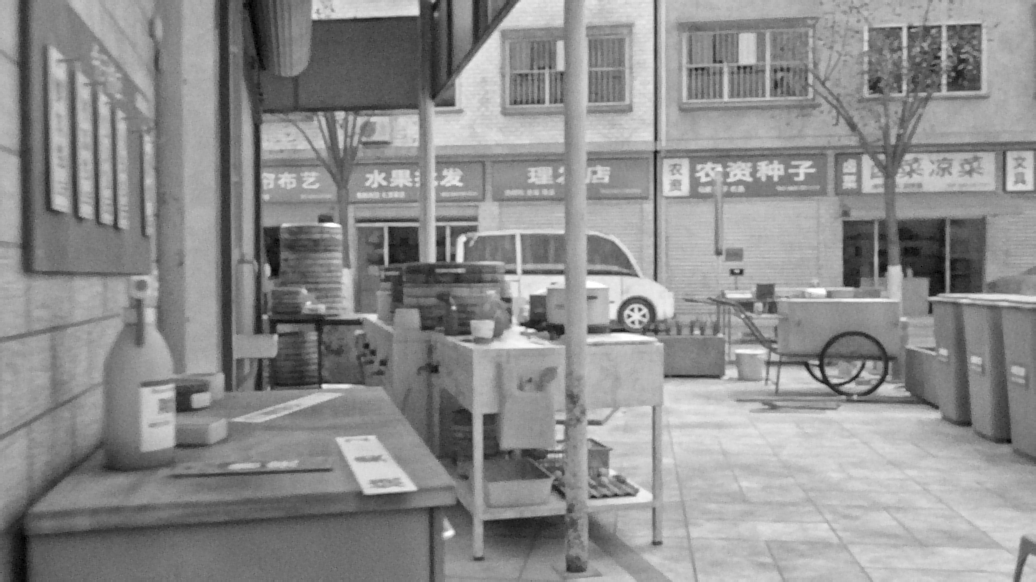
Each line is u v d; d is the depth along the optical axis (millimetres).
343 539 971
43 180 989
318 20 7060
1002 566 3113
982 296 5932
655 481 3373
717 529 3583
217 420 1251
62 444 1109
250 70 4474
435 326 4285
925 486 4292
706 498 4080
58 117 1025
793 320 7485
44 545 896
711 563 3161
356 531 974
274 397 1706
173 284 1888
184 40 1925
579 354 3035
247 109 6045
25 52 948
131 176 1518
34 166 955
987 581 2962
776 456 5019
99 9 1341
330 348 7338
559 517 3770
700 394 7643
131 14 1604
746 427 5975
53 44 1033
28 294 974
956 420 6003
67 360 1137
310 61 7107
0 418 879
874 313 7398
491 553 3285
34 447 991
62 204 1034
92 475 1039
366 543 977
